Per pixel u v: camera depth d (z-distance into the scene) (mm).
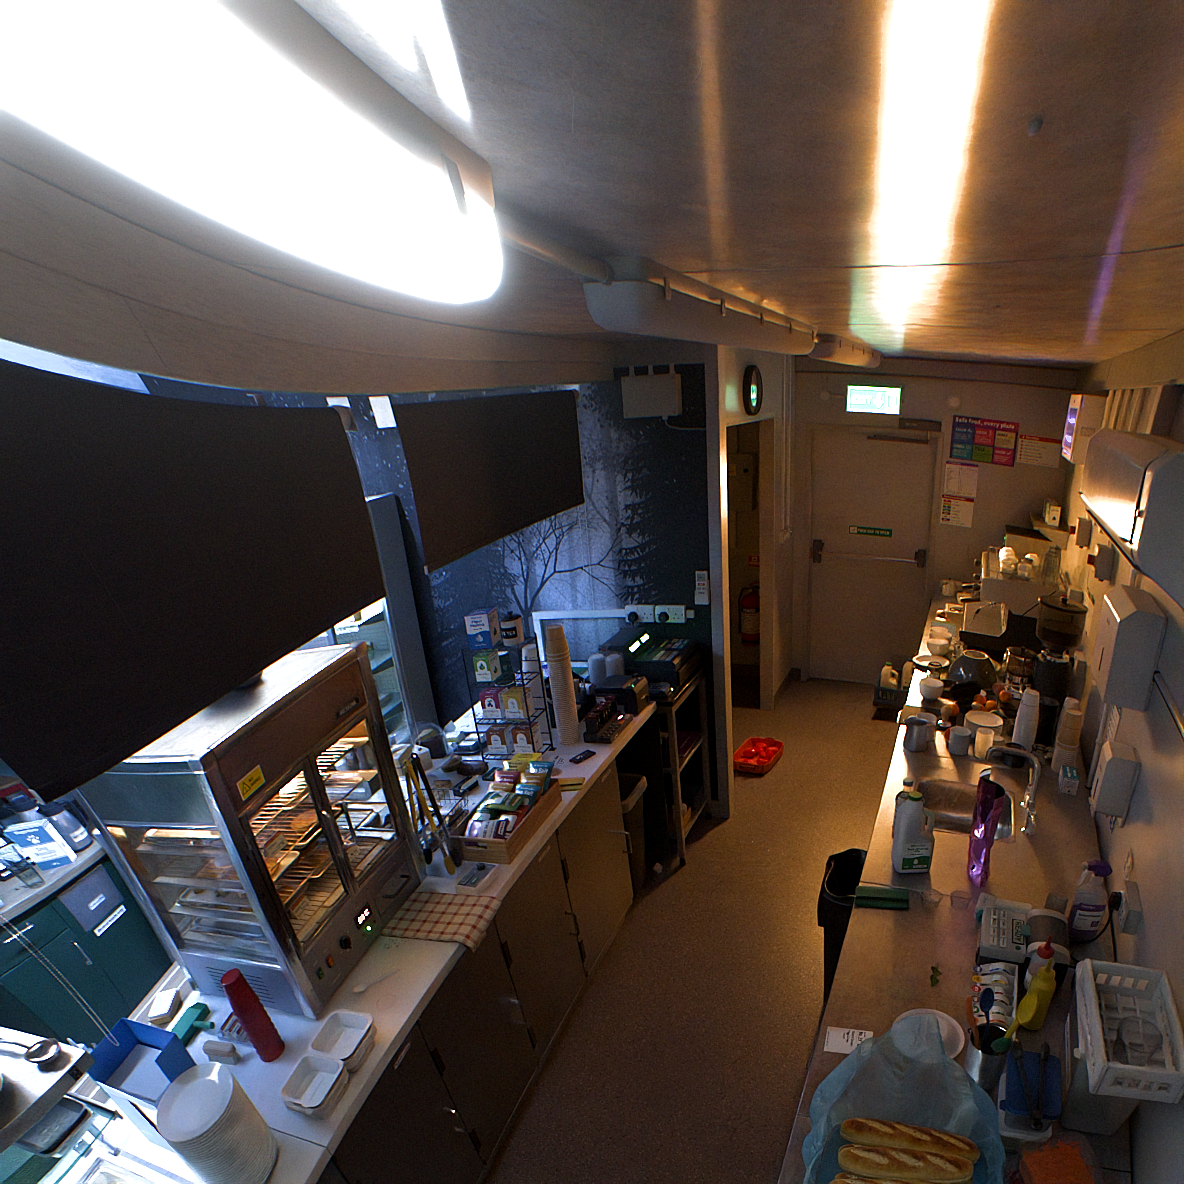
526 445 2165
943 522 4350
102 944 2825
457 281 635
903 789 2698
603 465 2809
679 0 424
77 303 1026
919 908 2244
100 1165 1590
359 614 3158
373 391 1480
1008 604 3457
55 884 2544
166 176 449
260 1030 1774
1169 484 1118
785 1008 3236
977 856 2259
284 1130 1701
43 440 1011
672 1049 3087
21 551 995
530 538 3135
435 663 3755
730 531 4679
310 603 1537
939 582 4698
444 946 2140
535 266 989
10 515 984
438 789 2596
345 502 1525
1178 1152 1413
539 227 798
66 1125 1245
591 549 3152
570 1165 2726
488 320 1568
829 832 4100
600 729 2942
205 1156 1417
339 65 509
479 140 597
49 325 1001
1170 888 1703
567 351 2128
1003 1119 1653
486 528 2140
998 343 2194
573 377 2238
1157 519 1173
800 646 5309
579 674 3462
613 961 3424
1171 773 1750
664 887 3775
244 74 458
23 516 995
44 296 999
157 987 2115
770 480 3886
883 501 4378
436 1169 2230
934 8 431
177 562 1185
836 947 2989
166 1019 1985
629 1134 2818
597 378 2386
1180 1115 1440
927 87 498
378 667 3403
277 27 475
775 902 3696
